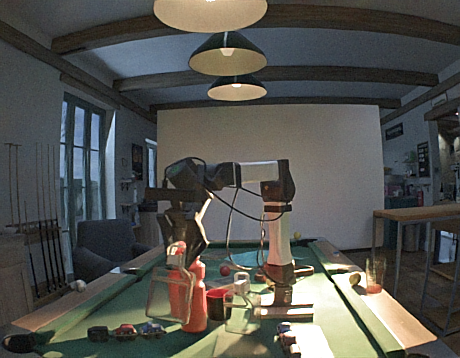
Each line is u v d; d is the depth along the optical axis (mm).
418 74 3926
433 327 1865
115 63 3845
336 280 1144
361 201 2275
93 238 2899
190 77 4306
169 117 2446
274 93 5599
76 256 2700
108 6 2429
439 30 2355
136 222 4905
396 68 3950
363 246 2265
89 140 4085
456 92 3410
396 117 5778
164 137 2444
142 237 5043
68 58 3199
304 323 863
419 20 2386
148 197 697
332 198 2300
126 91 4525
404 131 5502
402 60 3621
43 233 2689
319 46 3489
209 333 831
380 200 2259
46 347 631
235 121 2393
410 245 4571
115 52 3494
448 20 2294
